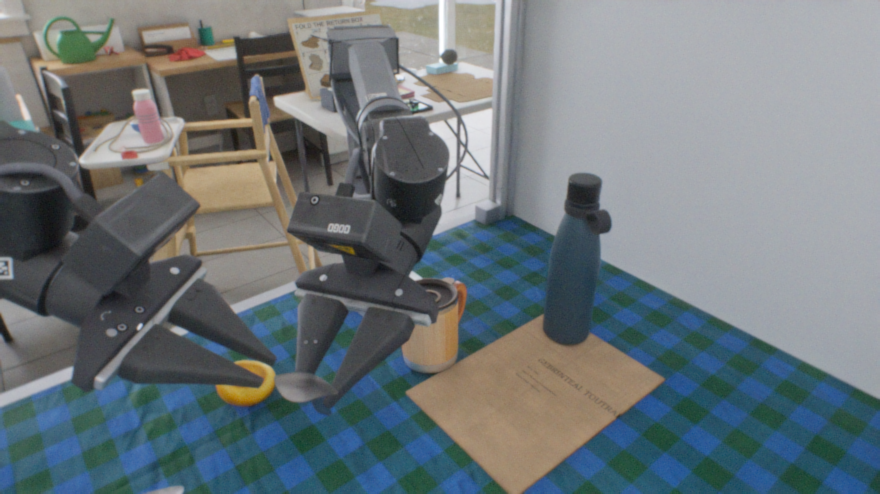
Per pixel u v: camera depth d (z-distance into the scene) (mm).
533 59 1056
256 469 679
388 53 699
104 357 337
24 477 671
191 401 774
